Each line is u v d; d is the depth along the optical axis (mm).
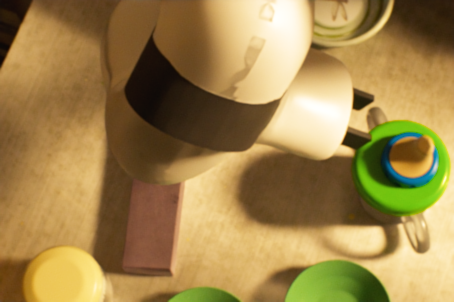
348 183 900
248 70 563
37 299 827
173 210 882
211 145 599
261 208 899
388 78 925
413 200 814
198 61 564
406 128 831
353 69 930
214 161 641
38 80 948
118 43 658
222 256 890
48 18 964
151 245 875
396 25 939
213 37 555
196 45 561
